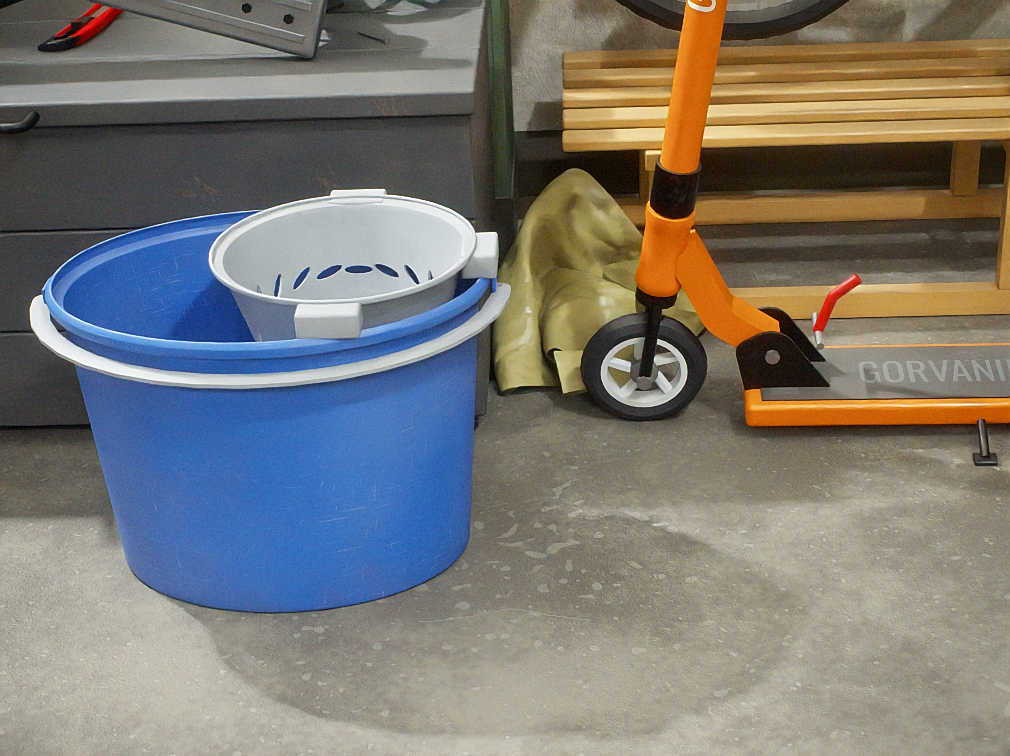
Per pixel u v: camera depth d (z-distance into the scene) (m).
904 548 1.623
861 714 1.421
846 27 2.269
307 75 1.709
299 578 1.553
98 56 1.786
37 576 1.639
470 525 1.685
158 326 1.672
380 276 1.637
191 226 1.663
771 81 2.113
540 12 2.270
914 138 1.926
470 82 1.672
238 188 1.715
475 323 1.494
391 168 1.702
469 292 1.498
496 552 1.644
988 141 2.332
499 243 2.171
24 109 1.672
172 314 1.677
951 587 1.567
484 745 1.406
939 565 1.598
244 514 1.520
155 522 1.558
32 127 1.656
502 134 2.112
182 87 1.692
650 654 1.500
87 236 1.742
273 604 1.567
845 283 1.746
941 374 1.800
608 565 1.618
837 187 2.366
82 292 1.594
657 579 1.596
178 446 1.498
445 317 1.477
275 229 1.609
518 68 2.304
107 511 1.732
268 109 1.666
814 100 2.051
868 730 1.404
